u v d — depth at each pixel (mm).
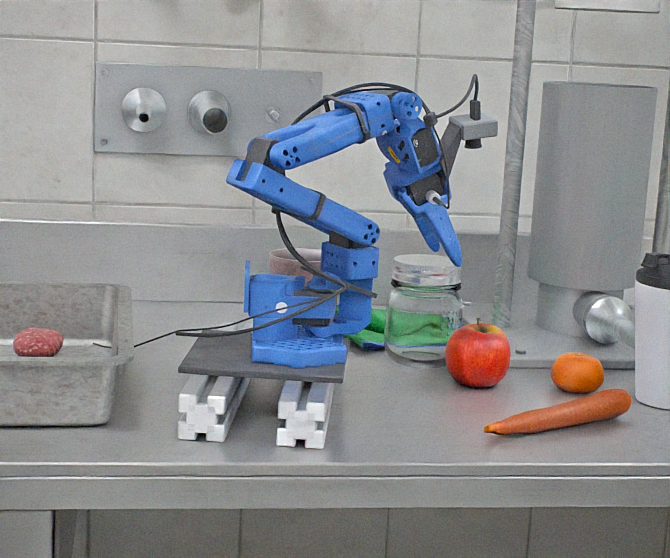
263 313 1147
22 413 1080
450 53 1605
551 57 1625
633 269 1468
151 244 1583
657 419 1204
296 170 1609
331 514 1710
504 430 1117
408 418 1168
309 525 1708
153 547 1684
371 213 1634
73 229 1566
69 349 1345
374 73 1597
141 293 1594
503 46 1613
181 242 1588
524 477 1064
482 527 1745
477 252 1645
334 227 1141
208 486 1026
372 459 1051
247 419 1140
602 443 1124
